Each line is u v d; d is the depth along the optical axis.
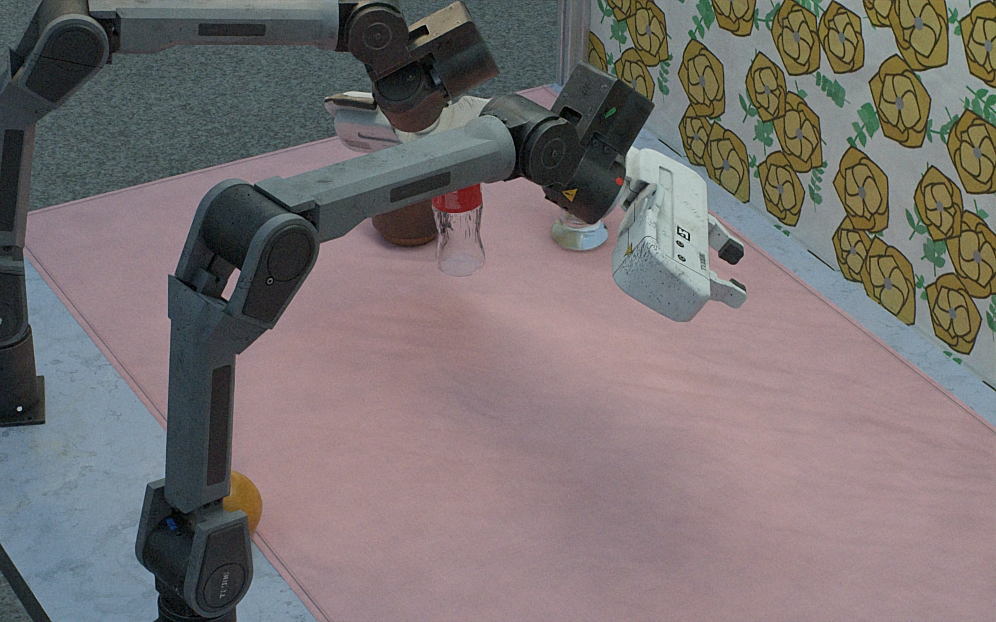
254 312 1.802
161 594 1.948
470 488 2.233
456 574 2.122
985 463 2.284
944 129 2.357
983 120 2.300
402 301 2.516
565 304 2.517
